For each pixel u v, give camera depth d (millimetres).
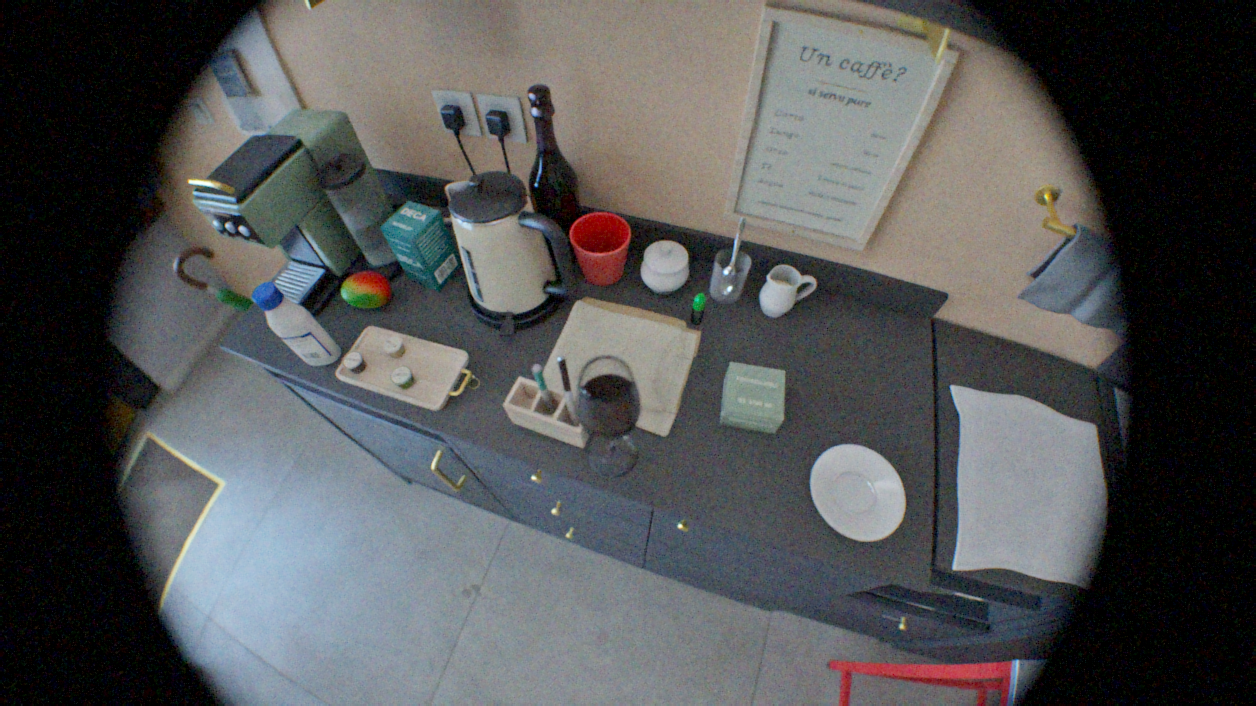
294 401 1772
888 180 612
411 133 860
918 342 763
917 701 1183
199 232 1589
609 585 1402
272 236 682
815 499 612
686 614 1352
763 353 759
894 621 955
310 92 839
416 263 795
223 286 1931
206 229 1544
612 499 771
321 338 724
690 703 1225
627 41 595
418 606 1376
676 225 843
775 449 671
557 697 1243
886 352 754
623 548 1145
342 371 753
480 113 773
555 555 1452
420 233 747
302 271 835
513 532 1493
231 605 1360
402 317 821
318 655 1293
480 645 1317
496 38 646
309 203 733
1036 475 626
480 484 1091
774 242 799
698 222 820
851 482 635
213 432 1705
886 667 942
